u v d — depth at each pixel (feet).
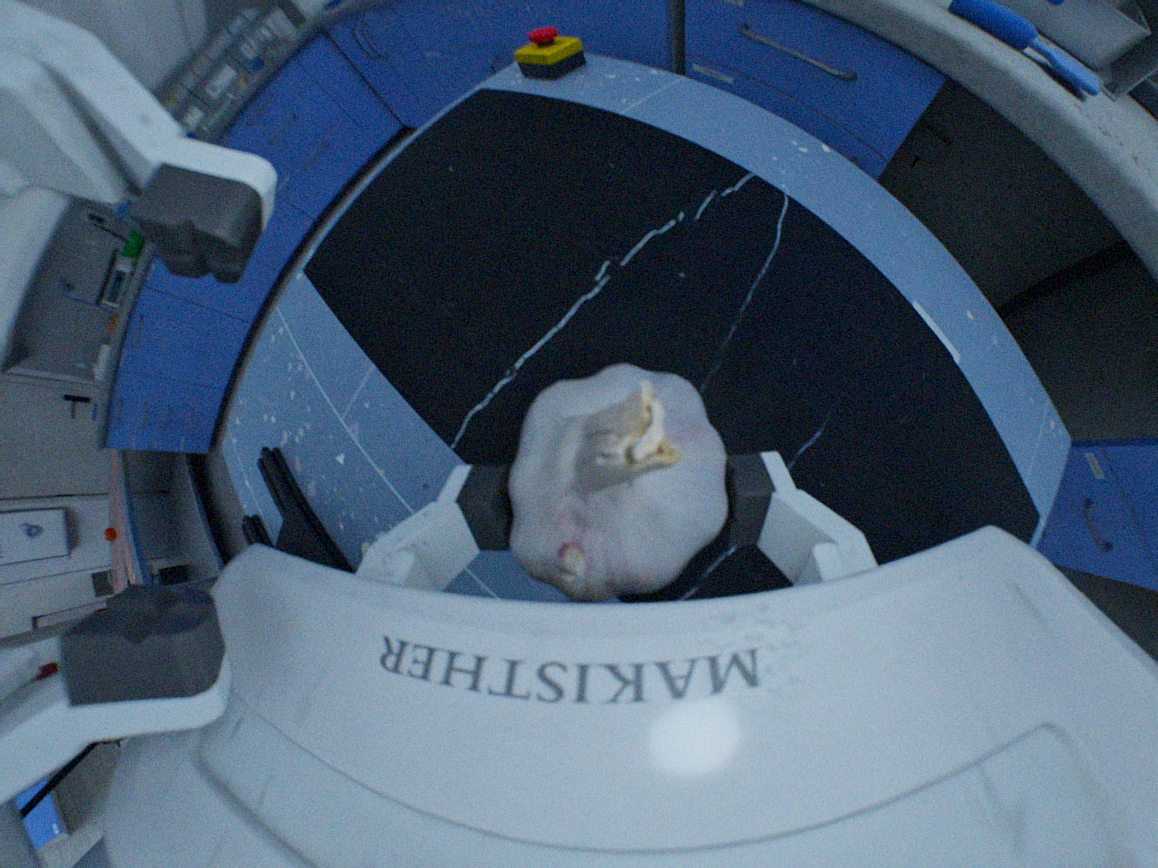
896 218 0.750
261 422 1.131
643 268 0.886
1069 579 0.942
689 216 0.874
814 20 0.454
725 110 0.881
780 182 0.837
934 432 0.706
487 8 1.019
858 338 0.775
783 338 0.815
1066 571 0.969
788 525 0.233
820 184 0.811
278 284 4.309
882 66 0.446
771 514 0.249
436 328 0.973
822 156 0.809
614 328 0.887
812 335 0.801
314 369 1.070
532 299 0.928
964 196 1.216
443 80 2.147
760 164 0.850
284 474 1.025
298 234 3.851
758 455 0.282
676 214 0.881
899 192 1.846
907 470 0.723
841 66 0.564
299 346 1.102
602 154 0.934
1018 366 0.605
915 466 0.717
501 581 0.897
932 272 0.718
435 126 1.092
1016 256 1.097
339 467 1.014
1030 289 0.991
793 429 0.799
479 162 1.012
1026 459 0.580
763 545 0.267
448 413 0.946
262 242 3.280
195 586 2.759
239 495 1.158
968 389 0.674
